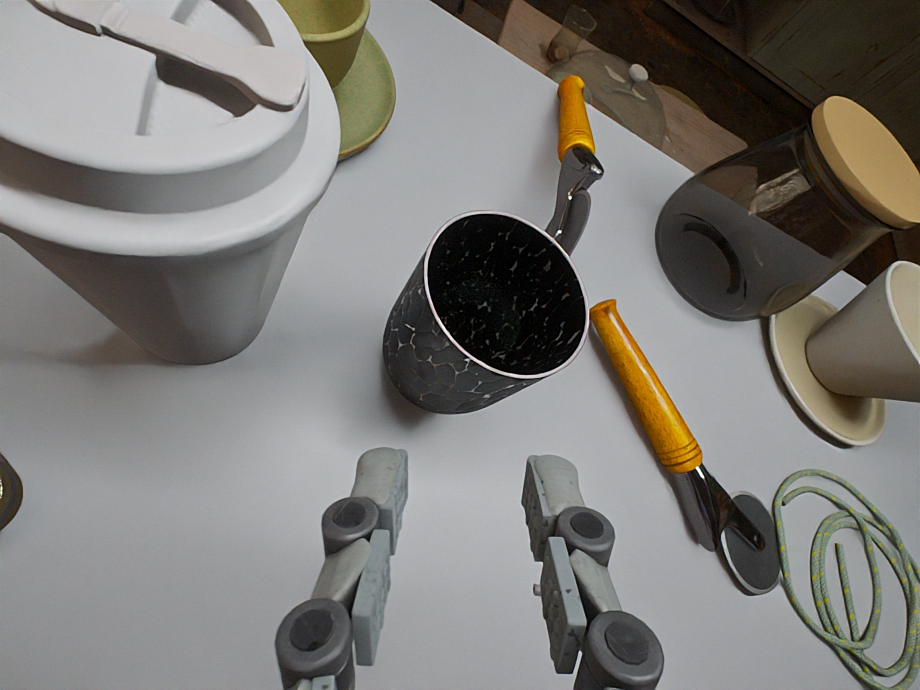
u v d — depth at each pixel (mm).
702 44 2151
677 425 285
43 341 196
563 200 299
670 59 2047
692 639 266
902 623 338
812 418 366
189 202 103
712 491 283
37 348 194
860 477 380
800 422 375
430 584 221
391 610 211
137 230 100
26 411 185
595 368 310
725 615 281
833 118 279
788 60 2063
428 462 242
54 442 185
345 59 253
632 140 426
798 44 2002
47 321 199
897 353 320
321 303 251
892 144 304
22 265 203
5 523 169
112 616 174
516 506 253
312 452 222
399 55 345
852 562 340
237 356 224
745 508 308
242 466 208
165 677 173
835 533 344
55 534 176
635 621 84
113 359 203
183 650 178
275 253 137
